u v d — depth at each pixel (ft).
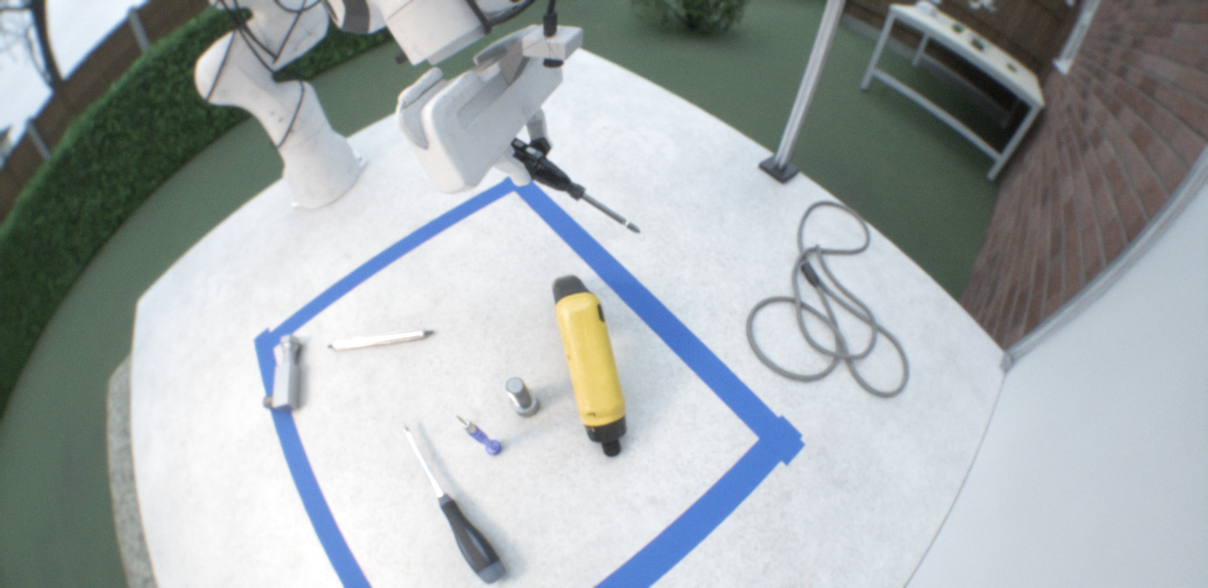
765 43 9.483
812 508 1.294
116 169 4.536
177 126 5.756
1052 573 0.491
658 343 1.647
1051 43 6.061
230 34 1.003
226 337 1.518
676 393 1.534
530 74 1.073
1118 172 1.455
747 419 1.483
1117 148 1.536
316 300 1.678
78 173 3.210
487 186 2.123
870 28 11.637
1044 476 0.809
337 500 1.201
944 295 1.869
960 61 9.470
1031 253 2.909
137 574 1.746
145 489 0.953
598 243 1.918
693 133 2.475
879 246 2.028
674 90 7.309
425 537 1.180
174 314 1.556
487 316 1.680
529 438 1.413
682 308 1.742
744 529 1.259
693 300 1.767
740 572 1.174
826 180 6.026
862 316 1.735
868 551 1.188
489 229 1.948
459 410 1.451
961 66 9.625
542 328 1.661
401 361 1.542
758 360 1.622
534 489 1.314
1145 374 0.516
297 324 1.598
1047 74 6.710
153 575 1.889
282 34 1.207
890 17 6.511
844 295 1.825
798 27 10.973
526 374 1.548
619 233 1.959
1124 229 1.221
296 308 1.647
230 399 1.344
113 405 2.967
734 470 1.376
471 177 0.896
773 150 6.356
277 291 1.696
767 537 1.241
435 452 1.354
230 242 1.887
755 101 7.311
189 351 1.441
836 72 8.887
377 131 2.480
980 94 9.156
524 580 1.136
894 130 7.415
